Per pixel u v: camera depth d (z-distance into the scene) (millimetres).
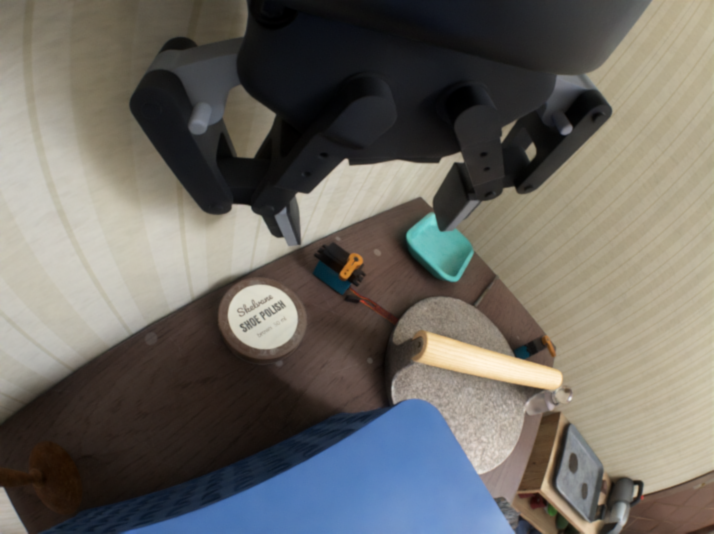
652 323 445
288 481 86
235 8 66
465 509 104
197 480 131
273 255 274
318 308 270
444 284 383
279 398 204
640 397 506
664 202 349
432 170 433
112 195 89
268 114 131
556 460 581
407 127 68
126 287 136
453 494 108
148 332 178
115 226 102
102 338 141
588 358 598
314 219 280
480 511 106
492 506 110
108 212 93
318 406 215
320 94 53
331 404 221
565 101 63
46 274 74
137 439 130
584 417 657
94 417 118
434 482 109
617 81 314
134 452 123
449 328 321
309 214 263
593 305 547
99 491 88
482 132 60
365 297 301
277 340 208
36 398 90
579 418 671
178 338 189
